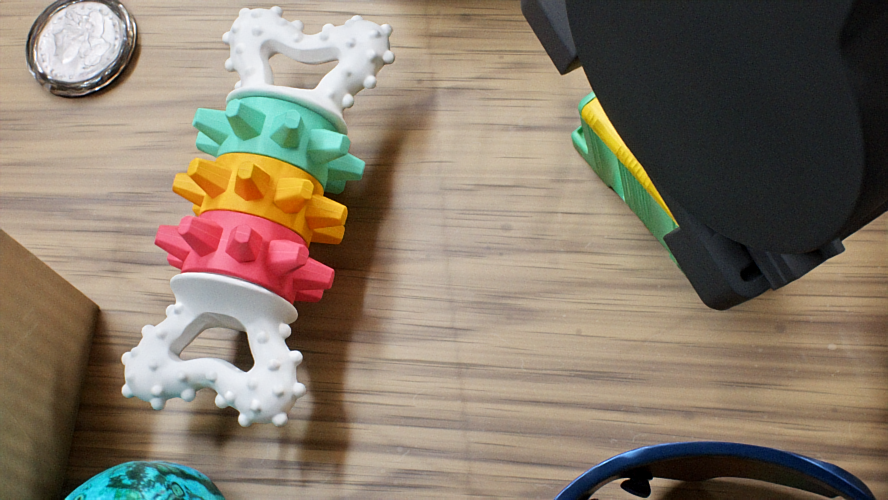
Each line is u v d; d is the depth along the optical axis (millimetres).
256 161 482
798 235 194
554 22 308
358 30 510
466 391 493
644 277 495
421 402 494
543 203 513
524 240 509
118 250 539
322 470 492
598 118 466
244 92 494
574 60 309
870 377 468
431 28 548
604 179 507
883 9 168
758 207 199
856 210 181
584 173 514
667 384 480
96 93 567
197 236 468
